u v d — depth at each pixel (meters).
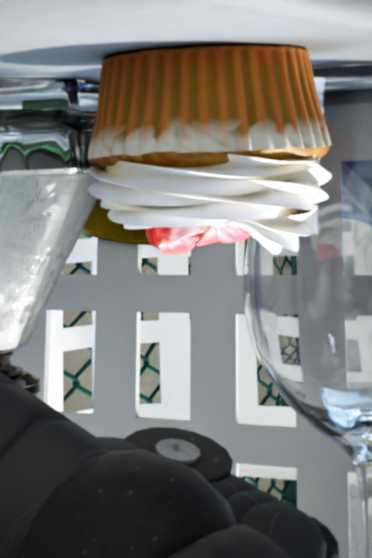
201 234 0.363
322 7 0.280
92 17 0.262
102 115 0.345
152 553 0.116
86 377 2.854
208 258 0.593
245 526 0.122
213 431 0.590
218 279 0.591
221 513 0.123
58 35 0.293
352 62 0.408
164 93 0.330
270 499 0.163
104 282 0.622
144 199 0.336
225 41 0.324
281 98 0.334
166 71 0.330
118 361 0.617
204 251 0.595
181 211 0.334
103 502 0.118
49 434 0.125
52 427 0.126
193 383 0.596
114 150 0.336
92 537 0.117
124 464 0.122
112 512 0.117
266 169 0.333
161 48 0.336
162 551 0.116
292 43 0.337
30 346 0.643
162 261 0.996
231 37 0.315
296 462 0.569
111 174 0.344
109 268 0.621
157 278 0.607
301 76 0.342
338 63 0.410
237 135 0.327
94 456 0.124
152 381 2.768
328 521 0.561
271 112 0.332
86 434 0.129
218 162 0.328
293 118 0.334
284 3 0.266
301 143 0.334
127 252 0.616
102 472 0.121
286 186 0.337
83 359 2.853
